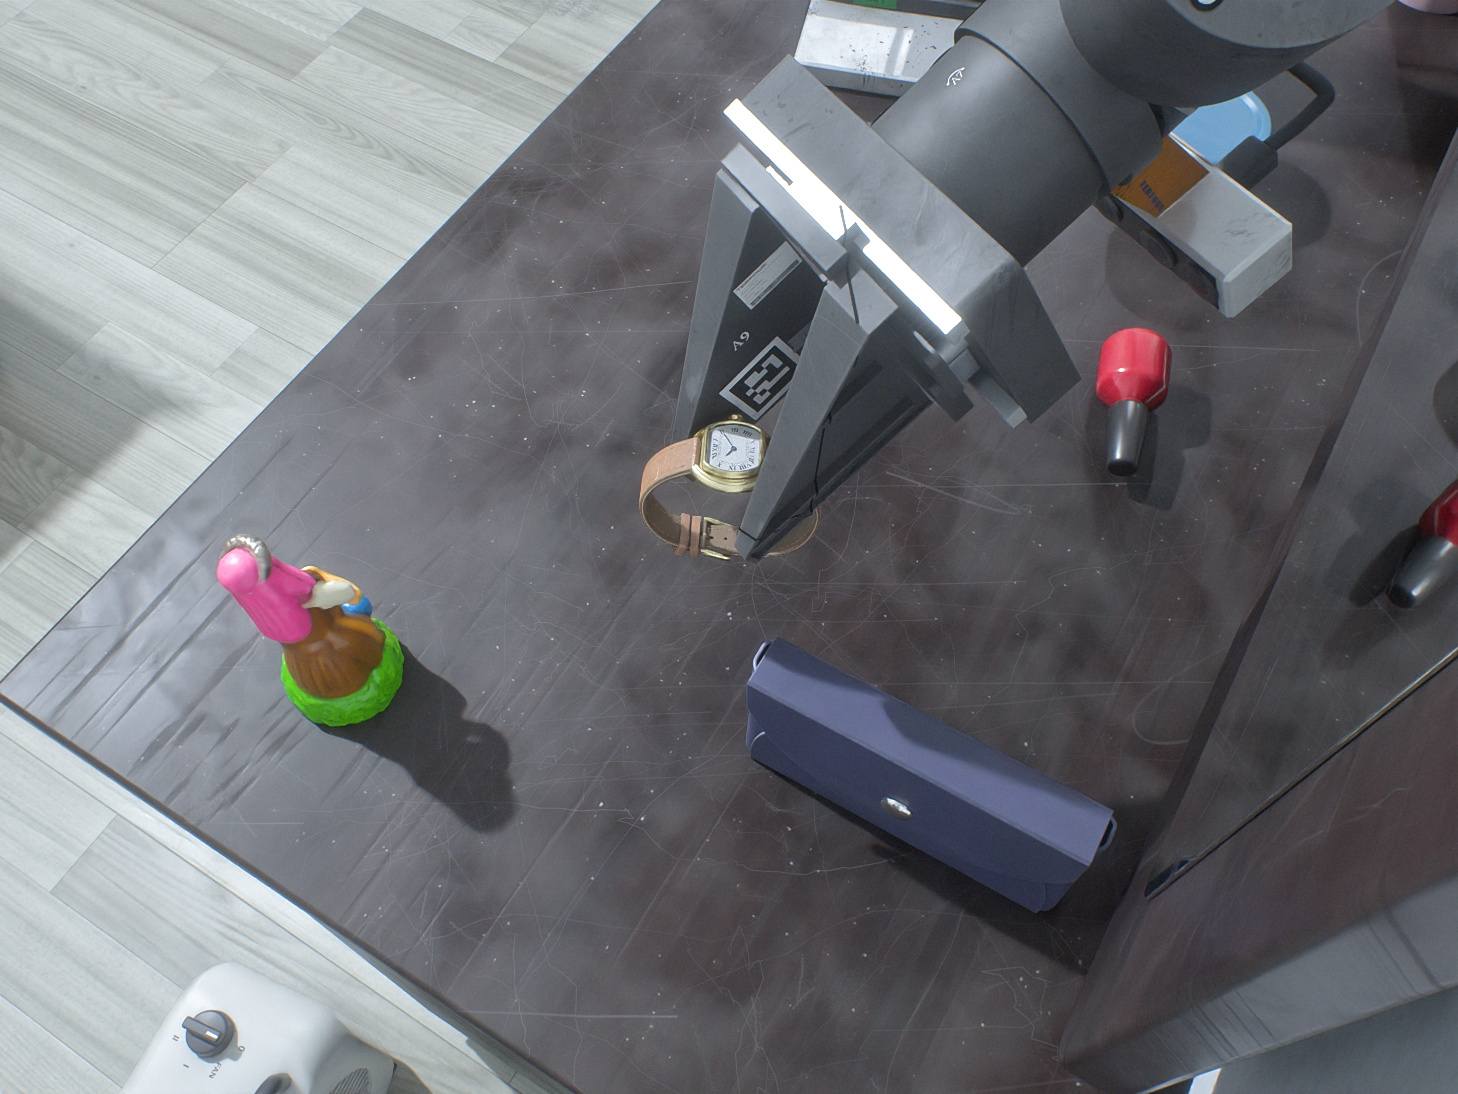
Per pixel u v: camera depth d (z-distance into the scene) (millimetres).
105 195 1731
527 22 1916
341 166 1760
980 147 304
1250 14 231
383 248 1683
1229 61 244
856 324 298
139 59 1872
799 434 329
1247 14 231
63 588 1421
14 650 1382
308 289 1646
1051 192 310
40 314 1623
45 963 1214
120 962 1215
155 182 1743
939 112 308
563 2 1940
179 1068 941
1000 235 312
